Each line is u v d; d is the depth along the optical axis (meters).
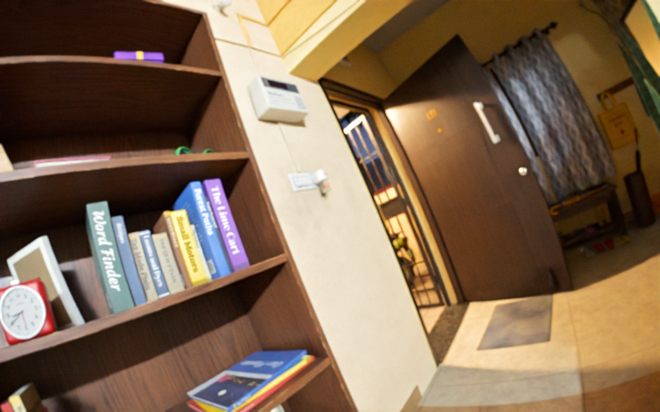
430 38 2.675
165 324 0.638
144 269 0.456
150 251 0.484
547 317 1.336
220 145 0.757
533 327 1.333
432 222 2.344
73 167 0.373
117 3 0.546
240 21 1.337
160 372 0.578
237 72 1.203
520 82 2.153
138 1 0.579
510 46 2.061
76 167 0.377
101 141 0.668
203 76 0.672
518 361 1.139
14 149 0.470
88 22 0.543
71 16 0.489
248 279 0.772
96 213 0.402
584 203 1.785
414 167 2.337
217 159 0.603
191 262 0.531
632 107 1.496
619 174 1.708
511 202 1.687
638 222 1.454
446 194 2.134
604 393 0.598
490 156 1.736
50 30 0.480
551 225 1.475
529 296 1.719
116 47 0.686
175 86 0.657
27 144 0.501
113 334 0.537
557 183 2.048
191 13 0.715
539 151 2.155
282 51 1.487
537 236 1.574
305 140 1.371
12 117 0.410
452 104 1.862
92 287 0.541
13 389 0.309
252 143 1.111
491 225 1.860
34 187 0.341
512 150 1.591
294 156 1.249
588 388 0.683
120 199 0.560
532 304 1.582
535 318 1.407
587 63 1.706
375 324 1.230
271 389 0.512
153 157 0.492
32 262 0.382
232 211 0.766
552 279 1.521
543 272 1.575
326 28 1.284
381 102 2.427
